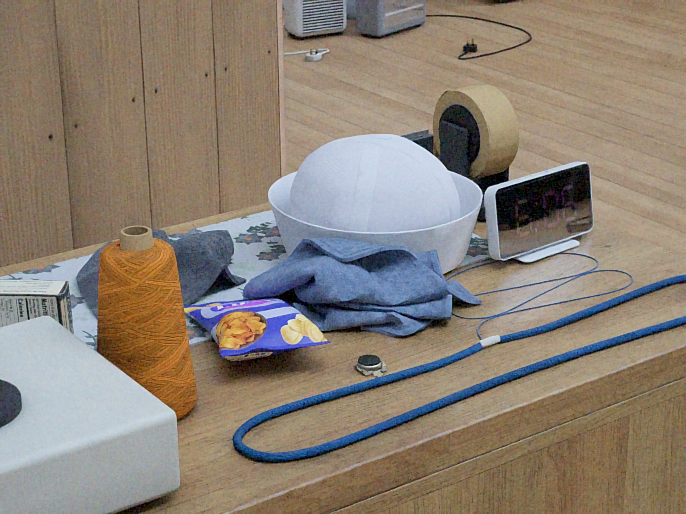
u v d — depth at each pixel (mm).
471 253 1753
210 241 1677
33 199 2339
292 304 1576
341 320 1556
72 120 2380
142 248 1343
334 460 1323
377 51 5619
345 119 4837
